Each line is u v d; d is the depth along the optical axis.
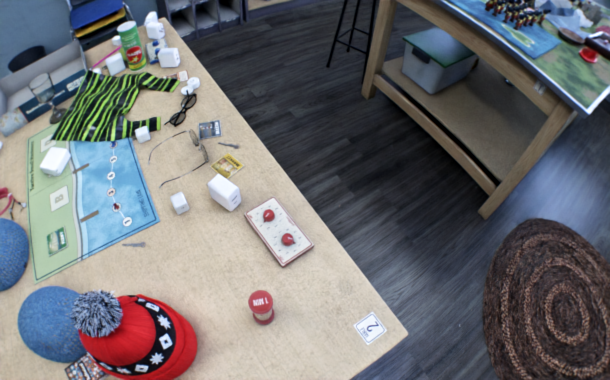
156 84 0.997
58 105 0.958
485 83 1.955
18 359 0.514
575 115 1.899
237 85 2.132
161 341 0.463
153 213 0.738
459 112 1.754
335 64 2.301
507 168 1.541
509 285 1.408
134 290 0.636
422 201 1.678
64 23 1.933
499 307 1.348
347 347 0.595
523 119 1.785
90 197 0.754
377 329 0.614
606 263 1.459
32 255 0.651
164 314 0.507
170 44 1.139
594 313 1.293
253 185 0.794
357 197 1.679
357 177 1.748
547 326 1.272
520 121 1.769
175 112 0.927
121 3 1.754
